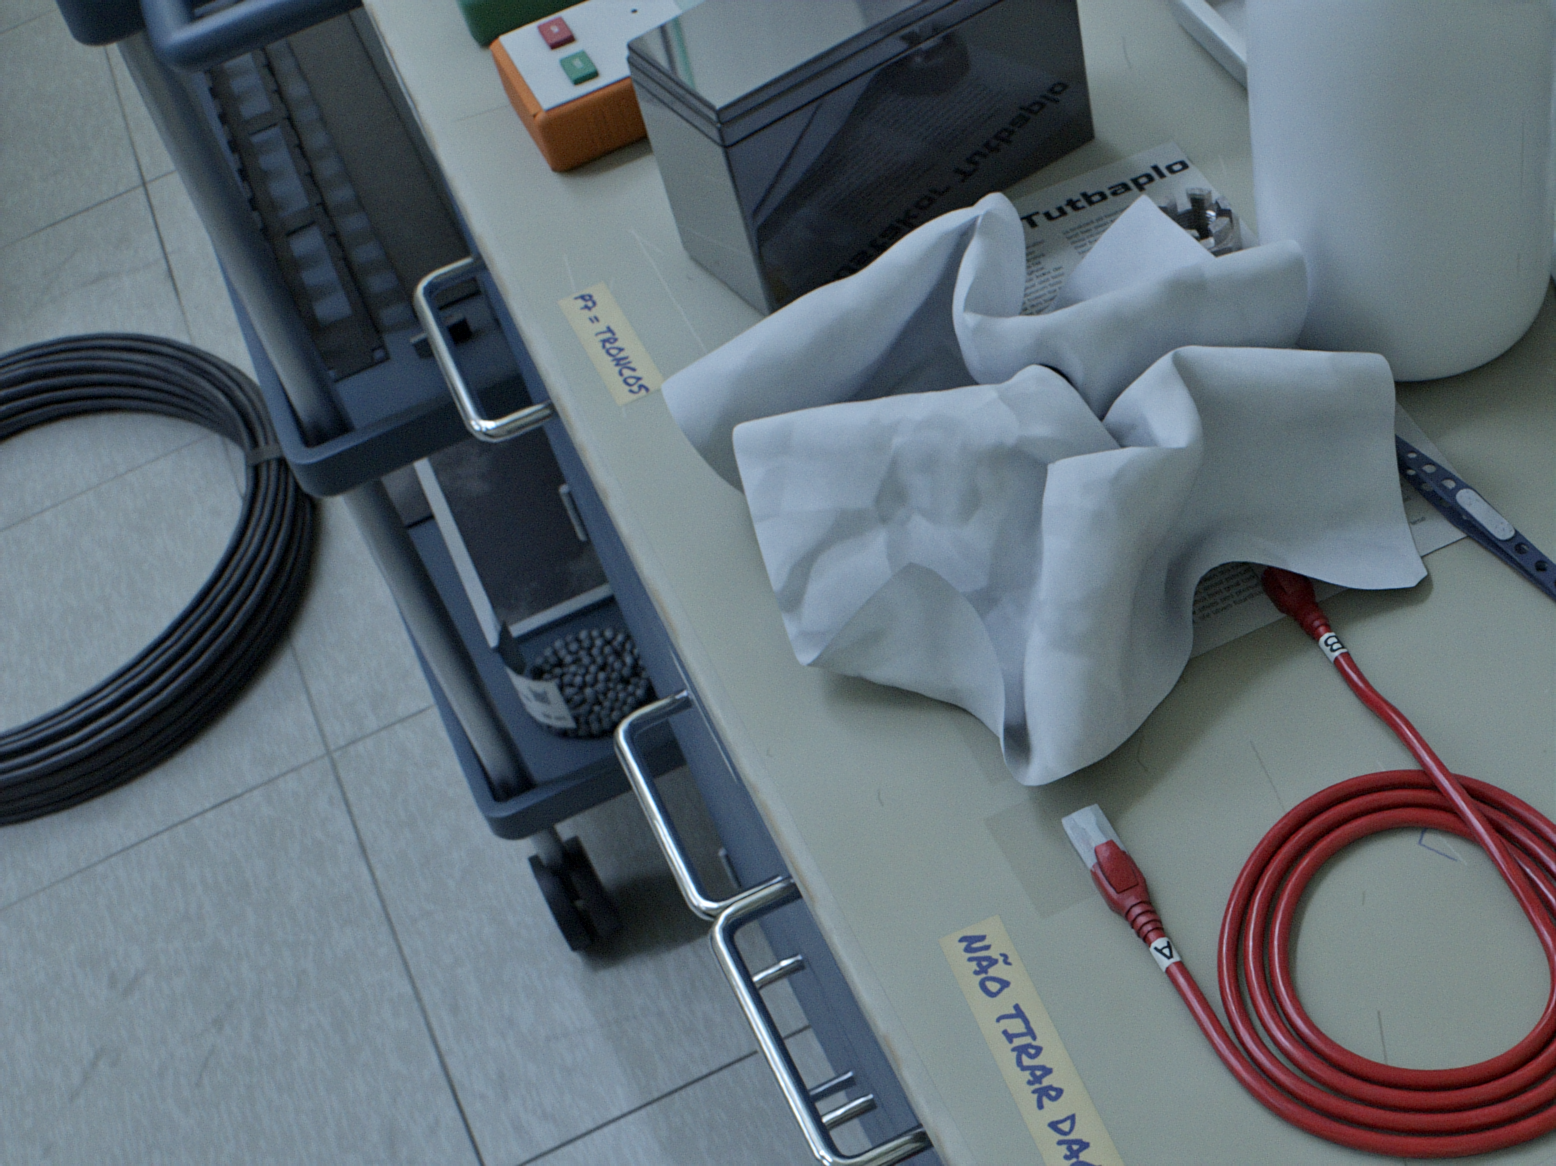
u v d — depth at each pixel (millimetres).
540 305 834
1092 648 681
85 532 1966
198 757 1816
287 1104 1633
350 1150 1611
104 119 2320
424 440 1291
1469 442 779
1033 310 821
